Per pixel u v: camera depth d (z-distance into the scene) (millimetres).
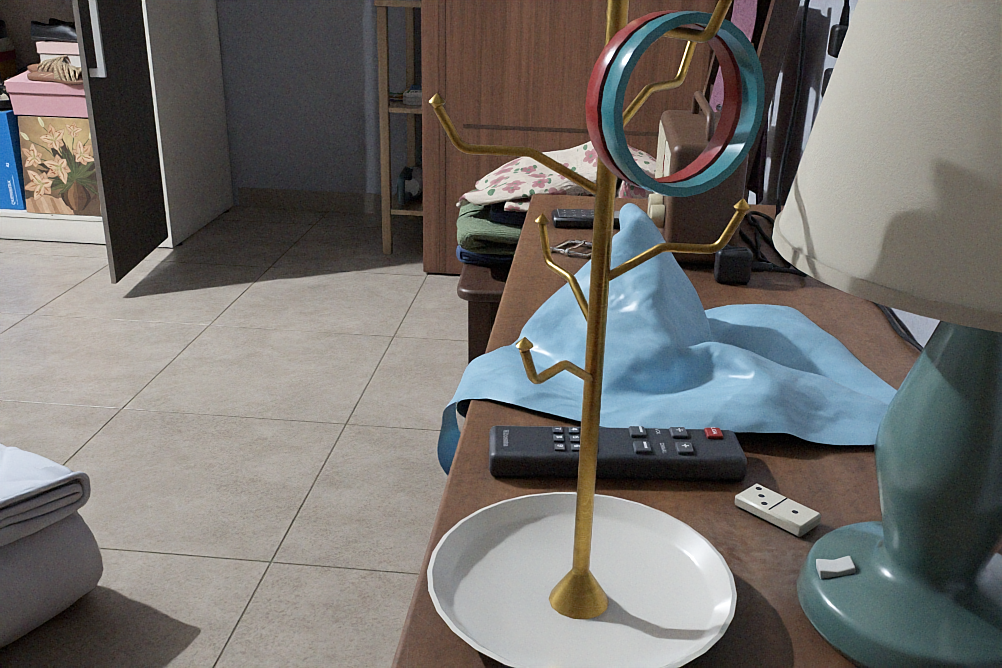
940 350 444
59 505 1349
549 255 484
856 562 504
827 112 412
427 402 2123
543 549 549
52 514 1344
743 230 1198
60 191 3081
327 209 3582
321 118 3464
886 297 371
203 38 3245
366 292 2772
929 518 454
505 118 2726
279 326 2514
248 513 1698
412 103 2985
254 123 3495
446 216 2853
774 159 1663
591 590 497
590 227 1189
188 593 1488
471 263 1592
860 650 466
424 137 2770
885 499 476
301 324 2531
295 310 2624
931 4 356
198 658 1355
